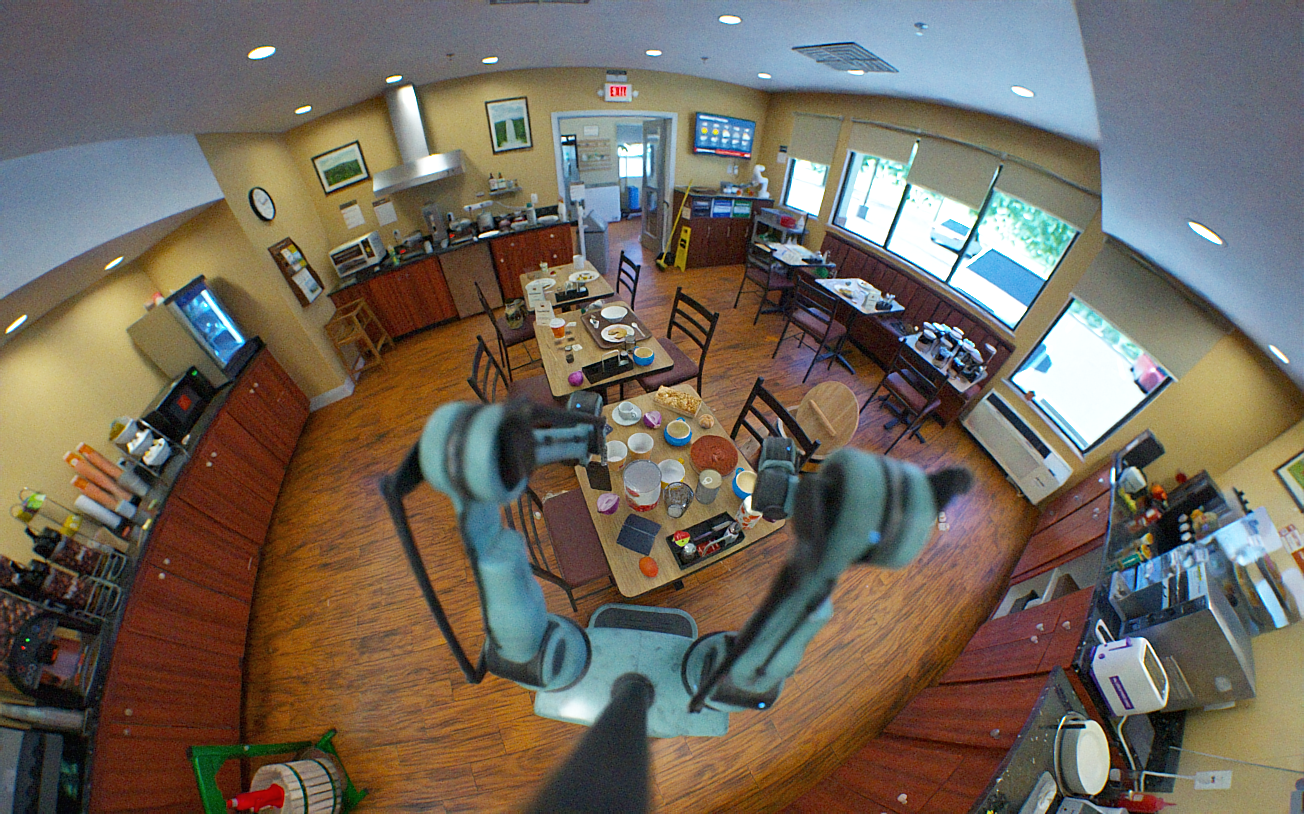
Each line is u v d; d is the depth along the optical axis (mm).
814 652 1306
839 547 213
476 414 265
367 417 2269
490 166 2541
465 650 1274
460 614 1387
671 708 497
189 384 1012
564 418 347
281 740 730
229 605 924
